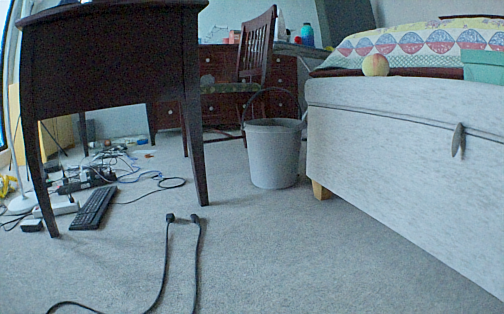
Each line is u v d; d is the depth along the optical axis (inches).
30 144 19.88
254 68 56.34
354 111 24.90
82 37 21.40
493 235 9.21
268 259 22.80
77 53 21.59
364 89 21.93
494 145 9.66
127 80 25.97
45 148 58.12
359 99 22.88
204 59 84.81
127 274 19.45
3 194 30.35
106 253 22.17
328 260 21.81
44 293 13.31
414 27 32.85
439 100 13.83
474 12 59.27
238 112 64.81
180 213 32.55
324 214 31.05
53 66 20.15
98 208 30.84
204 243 25.69
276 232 27.66
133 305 15.64
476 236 10.83
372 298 15.78
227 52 86.59
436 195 15.12
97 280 17.68
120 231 26.99
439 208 14.76
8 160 57.63
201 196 34.21
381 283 17.27
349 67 52.29
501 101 8.42
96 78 23.75
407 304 13.92
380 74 22.96
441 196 14.61
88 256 21.00
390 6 113.03
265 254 23.64
